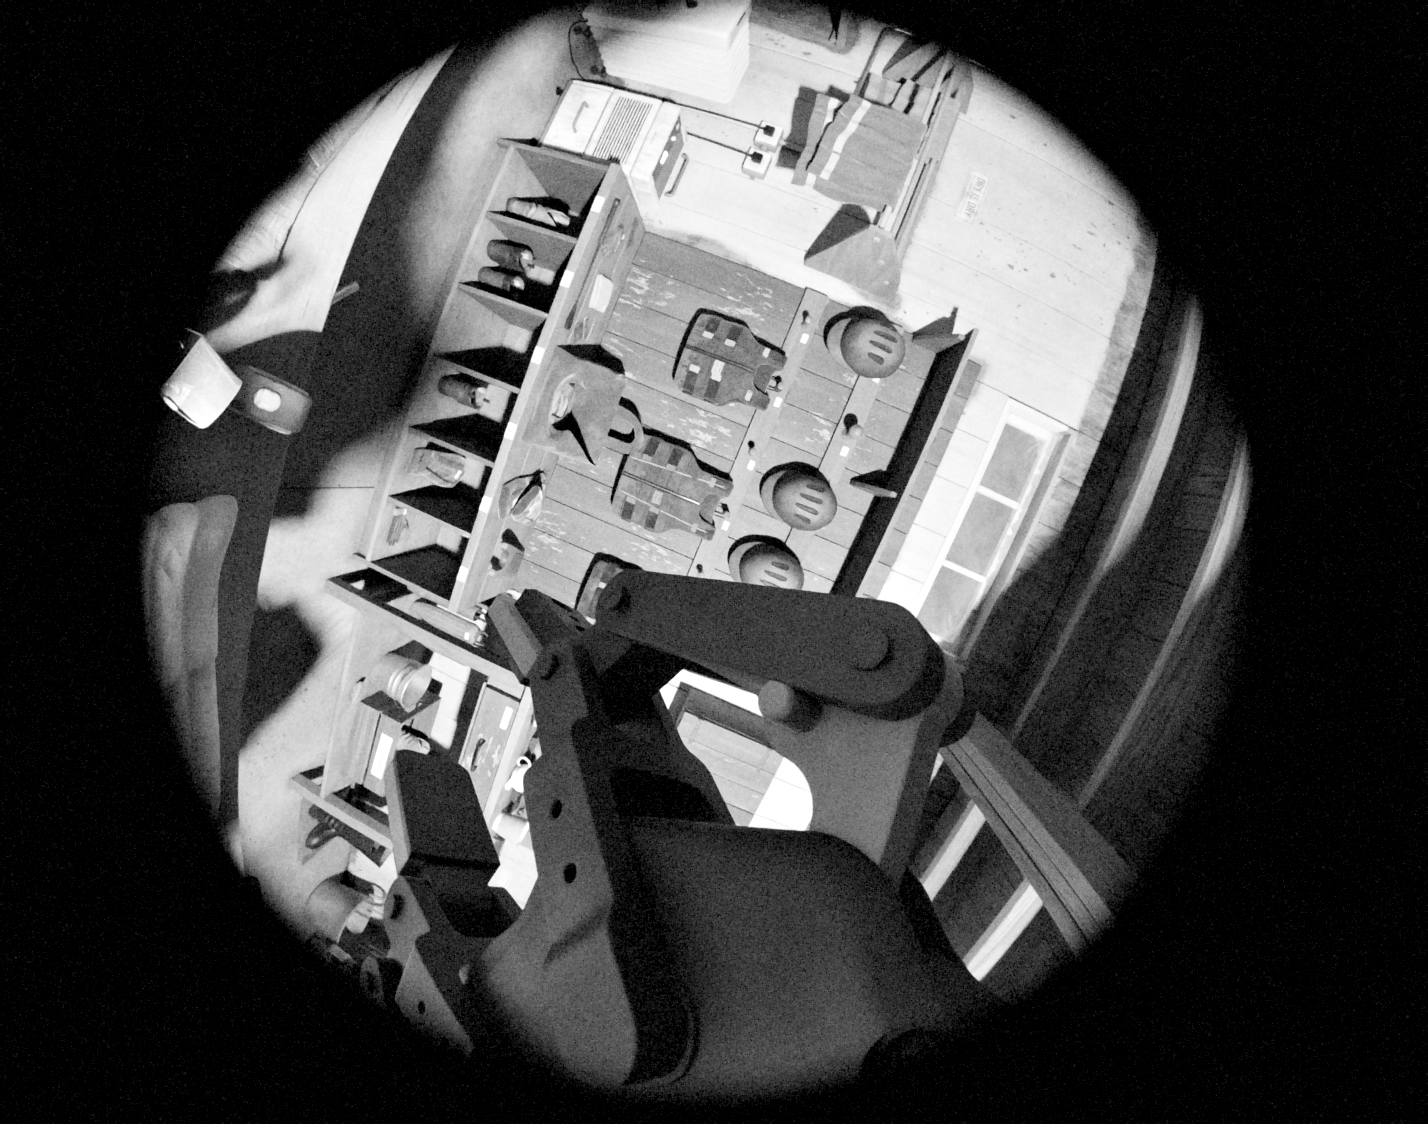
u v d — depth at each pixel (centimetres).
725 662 6.4
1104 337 171.5
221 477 36.7
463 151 134.7
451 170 134.5
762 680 6.3
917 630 5.0
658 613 7.8
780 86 171.5
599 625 8.6
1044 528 183.1
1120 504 169.6
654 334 186.9
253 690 140.2
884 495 172.5
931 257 175.0
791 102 172.0
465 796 12.1
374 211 116.5
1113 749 114.0
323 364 124.2
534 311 150.9
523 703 153.0
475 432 198.6
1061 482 180.3
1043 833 99.2
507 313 168.2
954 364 159.4
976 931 148.8
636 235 176.9
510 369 194.1
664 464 180.7
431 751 221.4
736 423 188.1
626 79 176.4
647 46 145.1
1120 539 143.3
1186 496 137.7
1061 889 86.7
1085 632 147.9
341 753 175.2
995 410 179.7
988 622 189.5
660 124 154.1
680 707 206.3
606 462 194.8
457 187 140.5
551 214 160.6
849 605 5.7
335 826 188.6
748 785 183.1
